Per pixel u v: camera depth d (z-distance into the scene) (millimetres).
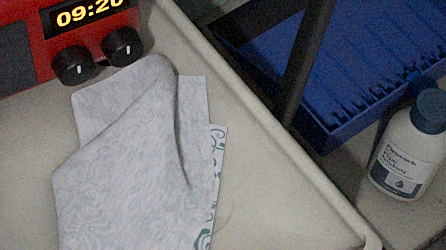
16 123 633
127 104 644
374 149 936
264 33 993
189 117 643
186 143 631
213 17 1004
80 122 628
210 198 612
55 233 596
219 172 623
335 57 985
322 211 616
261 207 615
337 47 991
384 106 929
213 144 634
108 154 600
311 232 609
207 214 605
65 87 651
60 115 639
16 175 614
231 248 599
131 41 607
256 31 990
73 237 571
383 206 905
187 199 606
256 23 997
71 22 578
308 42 737
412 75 922
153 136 602
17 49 572
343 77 973
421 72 930
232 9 1012
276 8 1010
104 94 647
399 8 1024
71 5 564
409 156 832
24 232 594
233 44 980
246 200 617
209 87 659
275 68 972
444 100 792
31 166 618
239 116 649
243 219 610
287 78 788
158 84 623
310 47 742
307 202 619
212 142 635
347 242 607
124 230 576
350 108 955
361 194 910
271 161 633
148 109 613
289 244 603
